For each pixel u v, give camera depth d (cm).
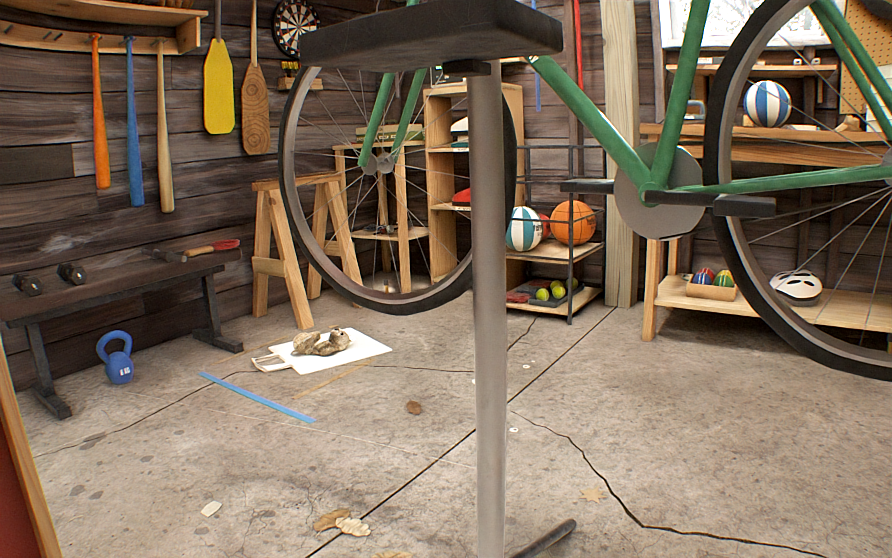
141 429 159.4
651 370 197.2
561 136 300.3
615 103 254.8
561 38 53.6
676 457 138.4
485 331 69.6
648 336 225.8
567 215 270.5
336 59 53.3
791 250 241.6
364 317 276.8
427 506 126.3
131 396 183.5
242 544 109.4
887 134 70.1
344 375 206.1
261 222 262.7
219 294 269.5
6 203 173.8
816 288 199.6
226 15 248.3
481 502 76.3
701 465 132.7
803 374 178.2
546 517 119.5
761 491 116.8
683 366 198.0
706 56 244.9
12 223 176.3
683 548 102.2
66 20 183.0
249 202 279.9
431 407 178.9
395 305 126.0
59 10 174.2
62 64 184.4
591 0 271.0
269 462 145.3
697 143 87.7
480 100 63.1
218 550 106.5
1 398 65.6
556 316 266.6
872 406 148.7
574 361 211.0
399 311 125.7
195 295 256.9
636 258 275.4
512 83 309.5
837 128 180.4
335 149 322.4
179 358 223.3
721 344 216.1
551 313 271.6
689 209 91.3
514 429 162.1
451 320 267.5
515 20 45.0
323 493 131.5
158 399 182.3
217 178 260.8
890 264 214.3
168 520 115.1
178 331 249.7
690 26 78.4
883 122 69.9
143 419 166.8
